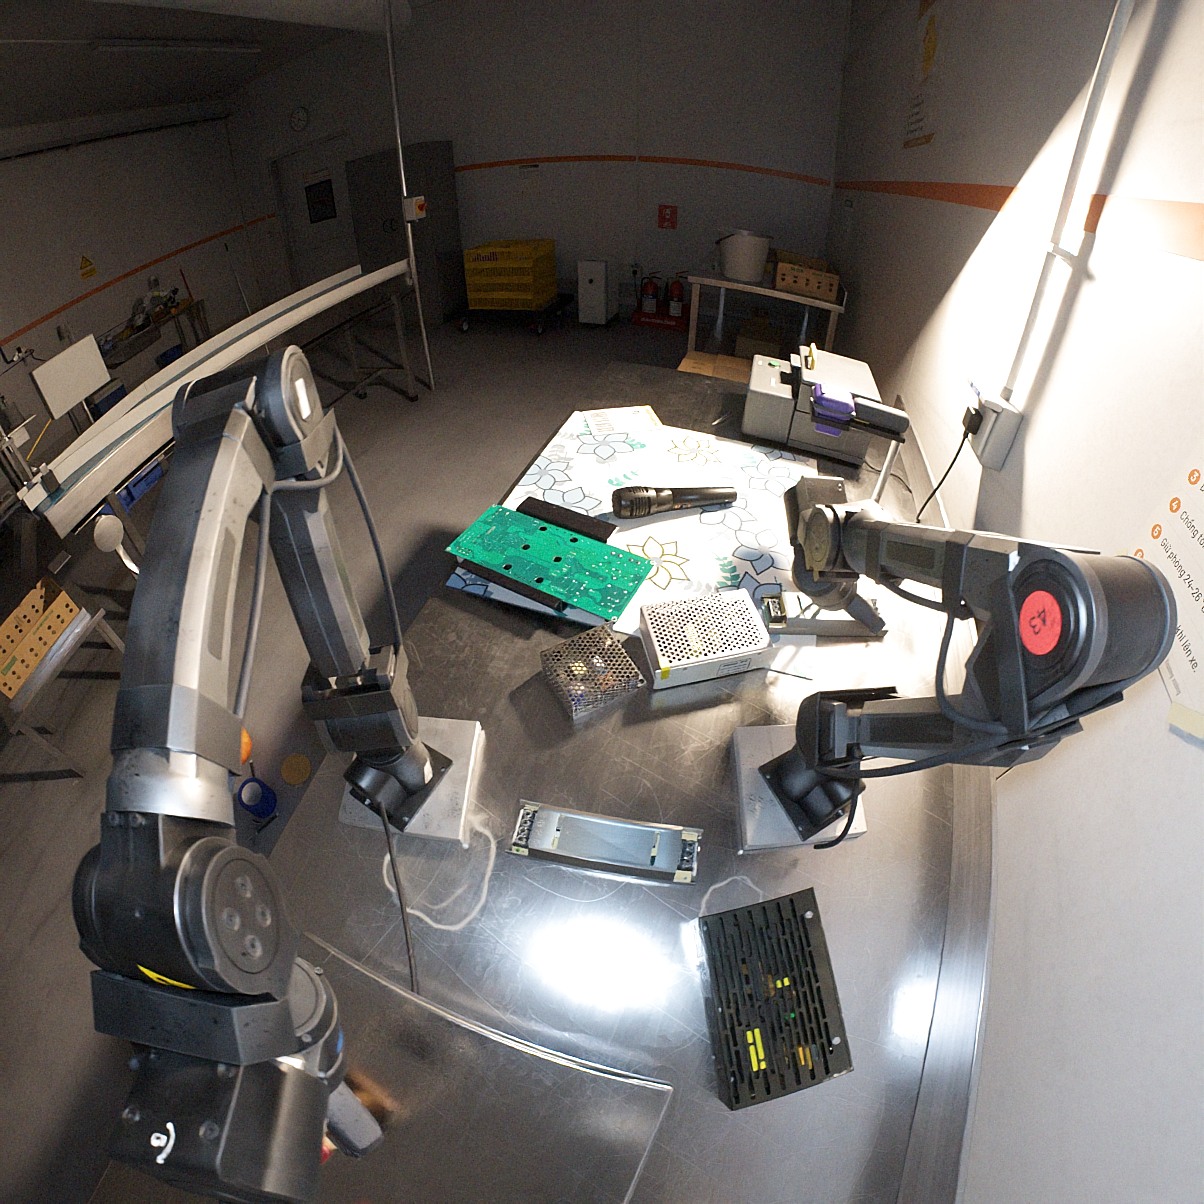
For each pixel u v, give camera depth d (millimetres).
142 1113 60
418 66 2631
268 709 1530
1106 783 272
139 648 147
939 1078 231
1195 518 211
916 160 935
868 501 439
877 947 366
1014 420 555
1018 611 161
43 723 1285
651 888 444
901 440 649
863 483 898
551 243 3567
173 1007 90
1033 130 368
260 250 4462
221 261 4155
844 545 377
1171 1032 107
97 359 1279
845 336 2189
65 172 1935
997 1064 226
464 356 3528
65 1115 446
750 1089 274
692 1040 328
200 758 140
